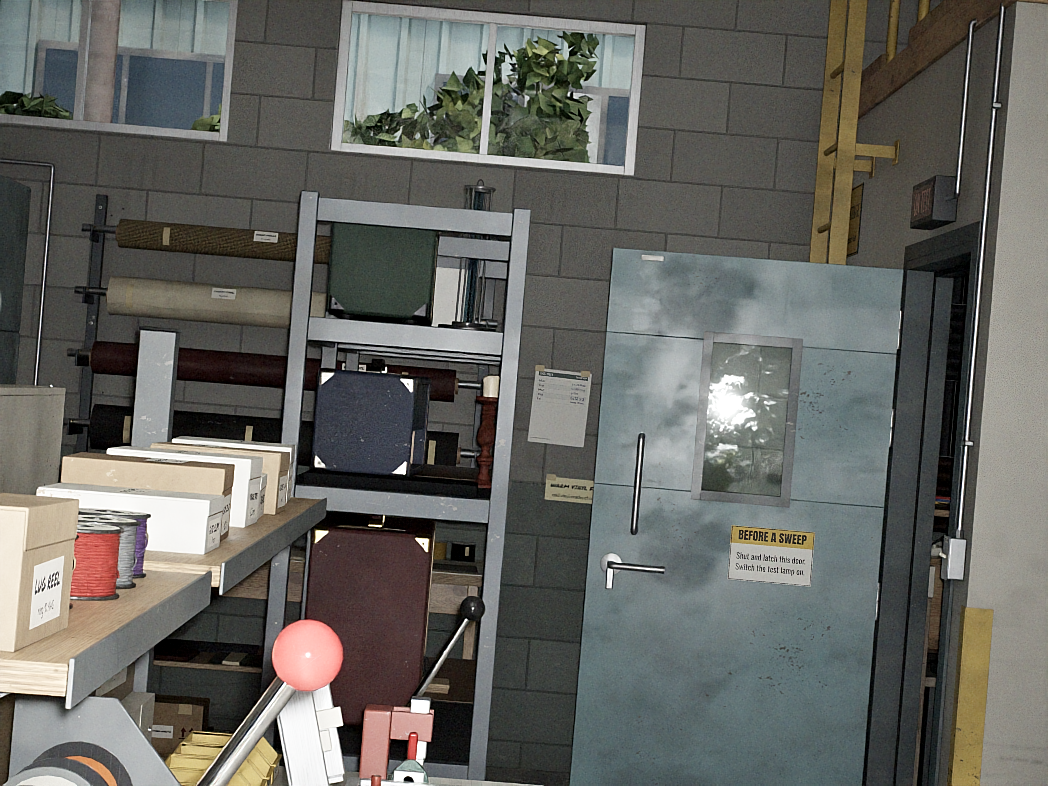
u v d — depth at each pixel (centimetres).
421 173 859.5
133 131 864.7
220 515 253.3
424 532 537.1
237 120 858.3
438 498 495.5
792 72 861.7
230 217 858.4
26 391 340.1
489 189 600.3
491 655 495.4
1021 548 577.5
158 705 798.7
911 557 693.2
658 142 860.9
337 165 859.0
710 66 861.2
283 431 494.5
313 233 494.5
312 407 859.1
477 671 495.3
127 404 857.9
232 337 858.5
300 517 319.5
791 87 861.7
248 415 858.7
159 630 186.3
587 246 860.6
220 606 858.7
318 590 527.4
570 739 861.0
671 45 860.9
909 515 694.3
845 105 737.3
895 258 724.1
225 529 265.8
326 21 858.8
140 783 219.4
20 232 358.8
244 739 115.5
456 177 859.7
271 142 858.6
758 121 861.5
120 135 857.7
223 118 865.2
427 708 318.5
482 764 495.4
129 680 363.8
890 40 788.5
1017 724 577.6
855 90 737.3
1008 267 577.2
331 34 858.8
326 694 283.4
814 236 783.3
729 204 861.4
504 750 860.6
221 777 115.5
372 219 495.1
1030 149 577.3
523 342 860.3
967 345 596.7
